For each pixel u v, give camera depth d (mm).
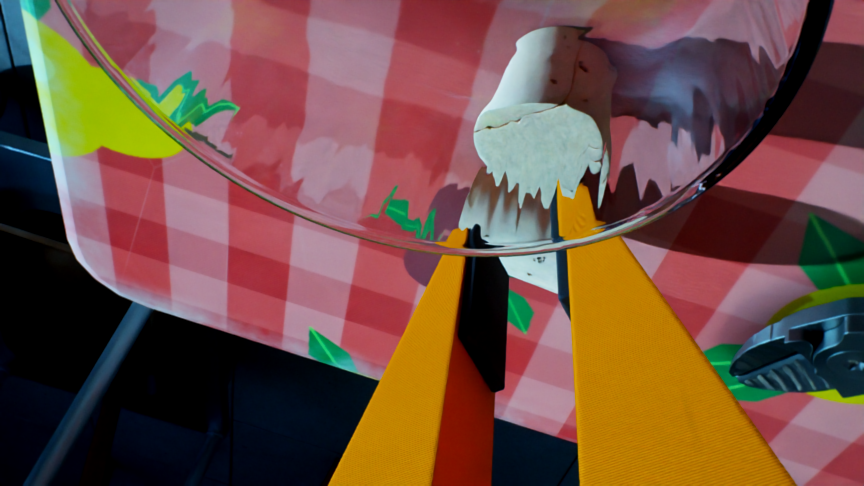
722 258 195
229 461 2121
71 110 211
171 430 2076
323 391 1785
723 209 185
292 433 1944
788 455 242
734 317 208
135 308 1099
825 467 242
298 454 2009
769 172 176
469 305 135
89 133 216
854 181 172
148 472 2282
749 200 182
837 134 166
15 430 2293
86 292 1432
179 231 235
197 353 1493
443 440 110
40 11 191
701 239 193
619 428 95
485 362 131
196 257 242
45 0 189
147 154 216
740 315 207
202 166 215
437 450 107
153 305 265
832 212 179
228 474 2175
